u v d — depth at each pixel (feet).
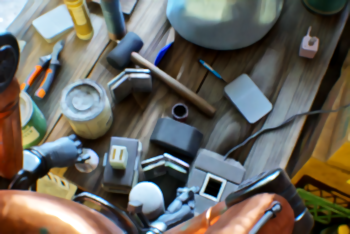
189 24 3.718
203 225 2.174
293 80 3.902
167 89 3.869
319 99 6.429
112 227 1.953
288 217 1.786
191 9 3.635
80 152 3.169
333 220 5.756
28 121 3.338
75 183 3.546
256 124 3.740
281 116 3.768
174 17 3.836
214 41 3.808
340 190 5.205
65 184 5.622
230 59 3.985
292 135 3.701
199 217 2.280
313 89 3.867
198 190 3.022
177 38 4.072
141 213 2.646
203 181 3.313
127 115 3.774
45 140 3.712
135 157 3.381
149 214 2.815
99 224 1.835
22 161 2.550
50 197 1.876
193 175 3.326
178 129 3.590
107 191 3.474
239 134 3.705
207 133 3.709
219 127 3.730
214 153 3.641
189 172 3.579
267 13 3.770
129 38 3.853
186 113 3.655
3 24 6.939
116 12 3.676
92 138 3.674
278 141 3.681
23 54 4.008
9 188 2.516
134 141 3.425
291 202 1.868
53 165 2.979
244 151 3.647
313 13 4.161
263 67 3.953
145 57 3.994
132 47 3.846
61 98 3.394
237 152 3.644
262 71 3.937
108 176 3.318
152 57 3.994
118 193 3.513
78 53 4.011
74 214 1.791
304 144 6.162
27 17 4.164
